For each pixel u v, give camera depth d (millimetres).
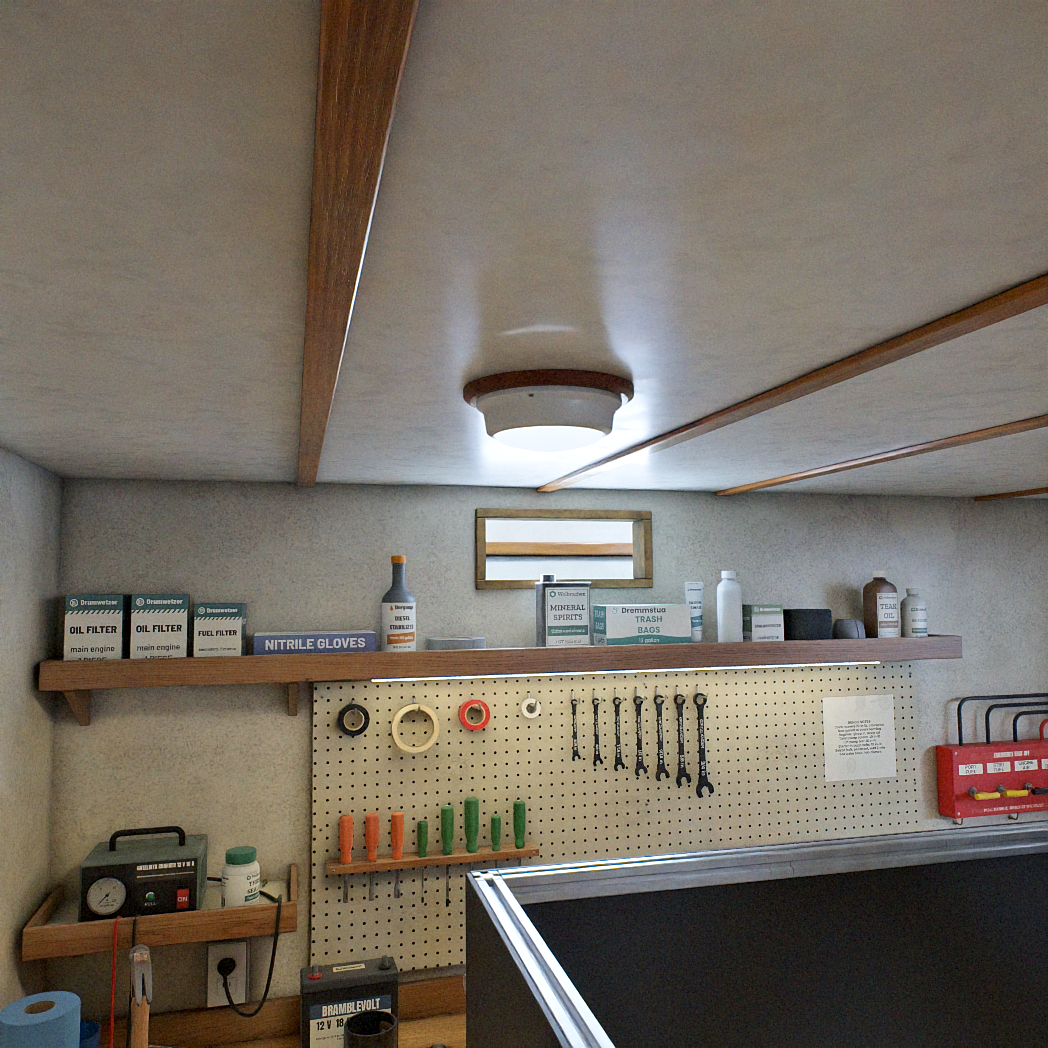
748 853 1028
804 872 1034
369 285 661
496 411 968
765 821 2054
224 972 1655
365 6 330
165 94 405
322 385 939
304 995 1629
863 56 381
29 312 717
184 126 433
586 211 535
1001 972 1122
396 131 439
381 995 1669
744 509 2131
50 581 1664
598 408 962
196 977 1734
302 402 1025
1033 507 2357
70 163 469
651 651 1845
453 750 1877
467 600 1935
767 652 1915
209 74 390
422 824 1805
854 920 1078
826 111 425
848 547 2198
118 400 1048
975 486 2055
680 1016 1015
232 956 1706
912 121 435
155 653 1642
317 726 1808
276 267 623
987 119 433
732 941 1037
